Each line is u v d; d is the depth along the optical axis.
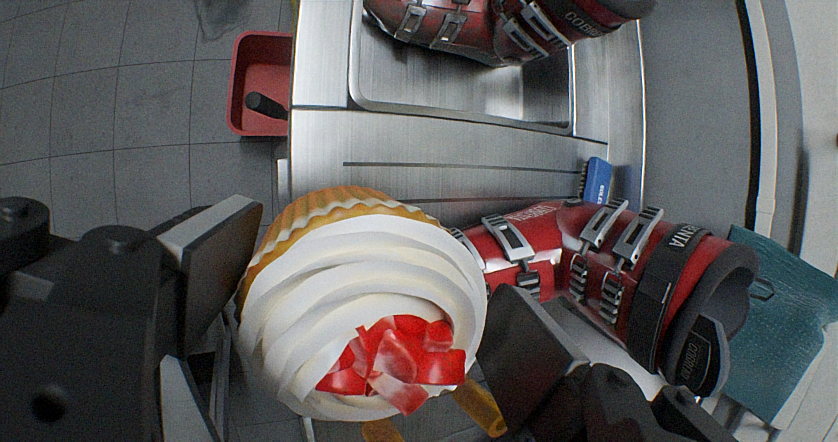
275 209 1.139
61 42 0.628
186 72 0.907
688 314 0.181
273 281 0.063
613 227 0.308
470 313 0.073
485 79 0.575
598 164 0.525
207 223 0.051
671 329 0.193
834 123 0.191
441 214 0.435
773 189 0.304
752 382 0.275
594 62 0.538
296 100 0.331
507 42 0.421
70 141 0.736
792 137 0.268
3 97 0.527
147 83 0.847
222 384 0.757
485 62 0.520
